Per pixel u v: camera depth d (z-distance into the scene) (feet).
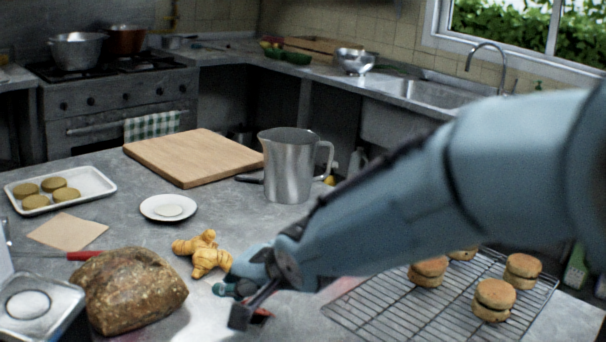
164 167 3.777
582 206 0.592
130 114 7.898
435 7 8.784
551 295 2.588
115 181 3.604
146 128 7.999
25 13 7.837
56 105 6.839
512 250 8.144
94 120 7.426
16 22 7.762
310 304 2.491
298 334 2.257
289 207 3.526
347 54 8.273
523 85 7.877
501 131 0.770
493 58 8.179
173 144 4.277
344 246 1.265
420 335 2.217
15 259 2.455
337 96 10.895
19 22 7.808
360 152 9.772
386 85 8.472
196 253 2.610
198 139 4.462
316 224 1.411
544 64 7.530
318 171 11.719
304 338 2.233
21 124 8.006
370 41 9.960
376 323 2.385
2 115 8.153
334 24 10.519
